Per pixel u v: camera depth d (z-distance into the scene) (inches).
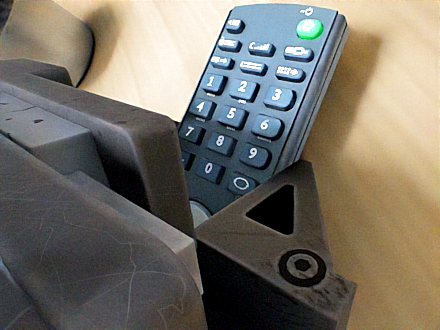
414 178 3.38
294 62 3.52
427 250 3.17
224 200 3.55
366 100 3.84
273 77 3.62
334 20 3.42
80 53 6.90
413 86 3.61
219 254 2.08
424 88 3.54
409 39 3.75
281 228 3.20
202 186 3.76
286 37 3.66
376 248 3.40
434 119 3.42
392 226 3.37
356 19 4.16
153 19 6.41
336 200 3.73
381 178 3.54
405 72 3.69
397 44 3.81
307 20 3.47
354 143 3.79
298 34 3.53
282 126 3.36
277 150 3.37
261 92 3.65
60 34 6.50
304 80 3.41
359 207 3.59
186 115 4.17
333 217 3.70
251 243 2.14
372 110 3.77
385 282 3.28
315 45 3.44
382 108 3.72
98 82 6.87
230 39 3.98
